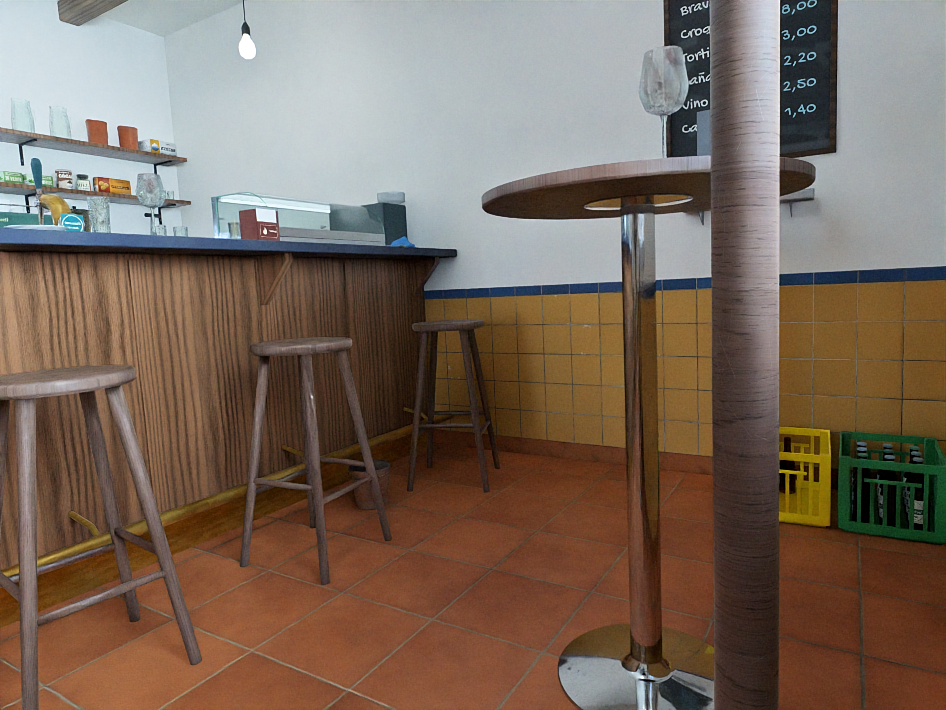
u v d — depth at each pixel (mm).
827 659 1409
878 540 2008
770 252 429
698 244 2668
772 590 455
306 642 1581
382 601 1771
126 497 2028
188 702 1368
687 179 1021
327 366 2802
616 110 2788
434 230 3384
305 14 3697
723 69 425
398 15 3348
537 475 2863
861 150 2323
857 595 1678
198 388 2248
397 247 2875
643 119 2730
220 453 2330
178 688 1419
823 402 2482
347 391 2105
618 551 2021
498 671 1424
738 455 446
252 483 2027
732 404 445
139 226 4292
